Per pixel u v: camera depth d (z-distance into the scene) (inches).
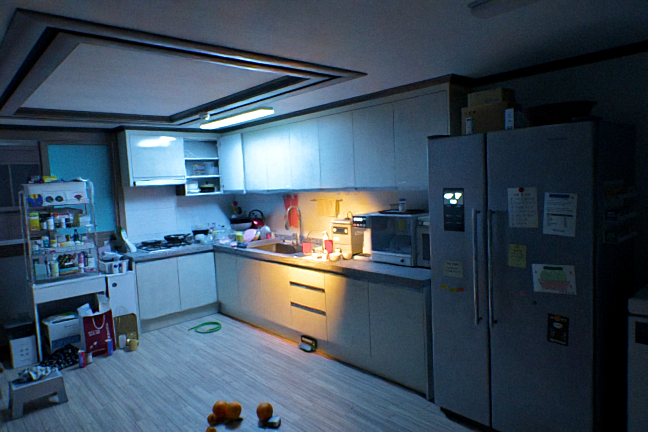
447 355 106.30
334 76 113.96
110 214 192.77
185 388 131.33
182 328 186.46
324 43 84.84
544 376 89.24
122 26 70.87
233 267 189.45
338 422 108.99
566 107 91.96
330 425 107.85
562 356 86.23
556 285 85.78
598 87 103.67
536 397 90.90
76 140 181.65
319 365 142.68
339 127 152.22
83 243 166.82
